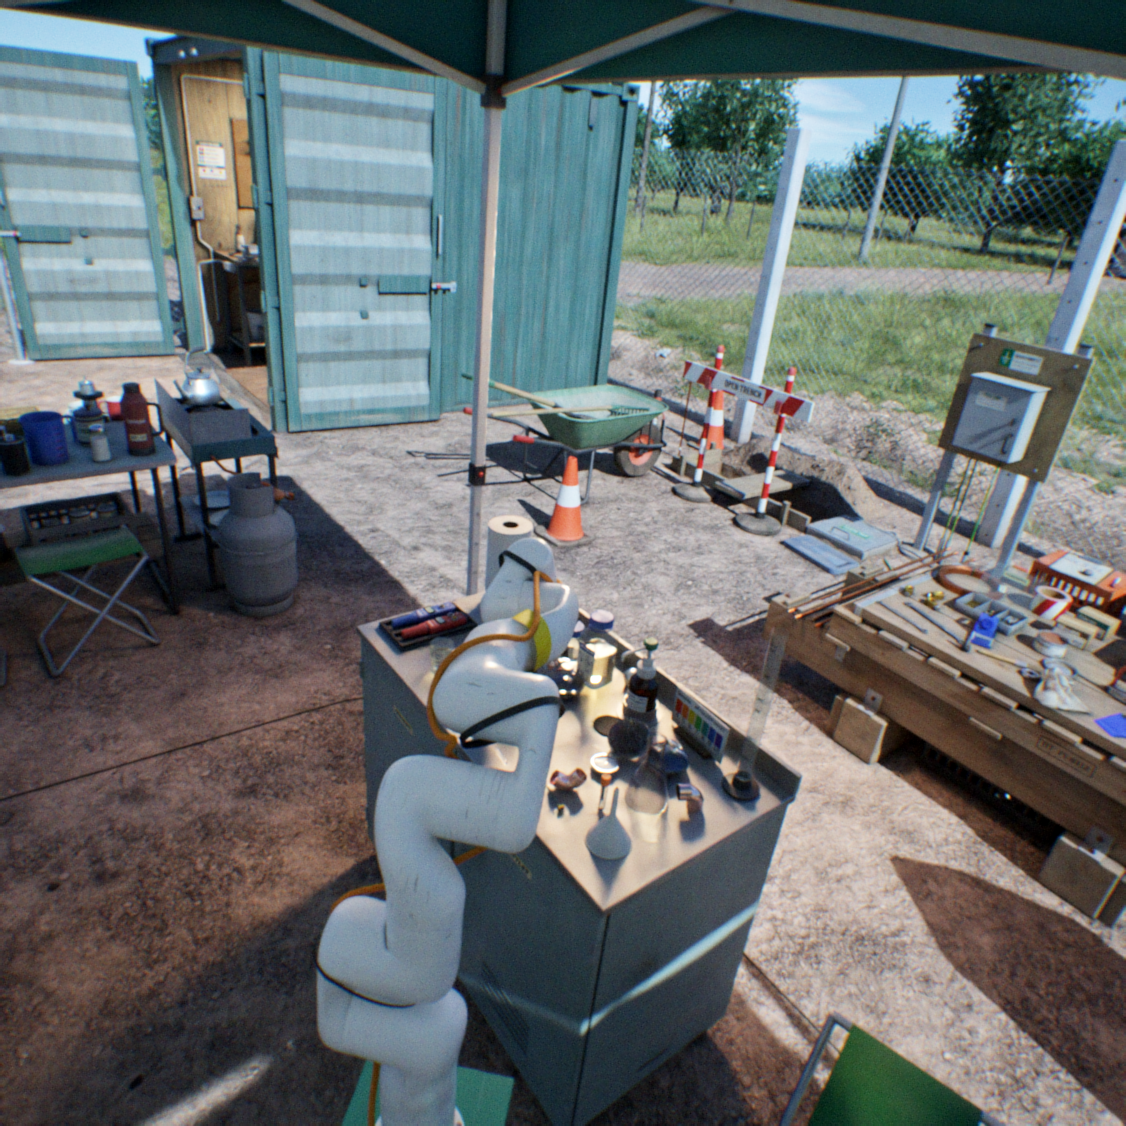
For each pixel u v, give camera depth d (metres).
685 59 1.405
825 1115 1.293
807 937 2.107
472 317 5.890
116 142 6.011
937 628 2.587
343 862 2.194
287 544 3.192
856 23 1.101
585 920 1.280
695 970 1.581
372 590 3.553
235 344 7.166
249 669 2.947
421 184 5.028
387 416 5.613
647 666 1.602
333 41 1.622
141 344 6.704
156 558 3.638
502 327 6.083
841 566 4.150
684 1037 1.712
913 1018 1.923
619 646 1.832
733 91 33.516
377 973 0.831
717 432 5.742
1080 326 4.079
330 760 2.552
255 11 1.515
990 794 2.622
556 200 5.915
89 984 1.816
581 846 1.329
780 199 5.288
